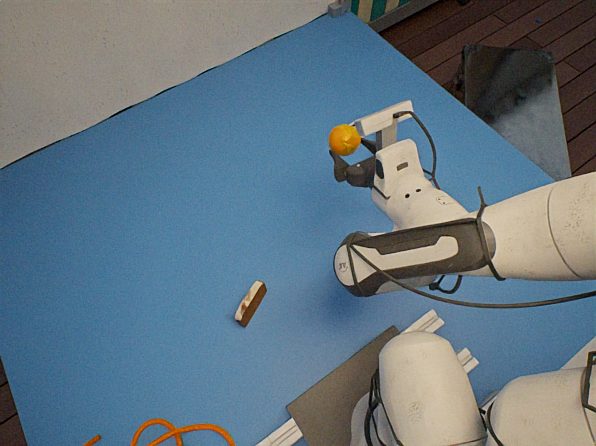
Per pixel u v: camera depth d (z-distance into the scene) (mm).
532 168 1069
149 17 1036
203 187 1068
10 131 1056
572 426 296
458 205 538
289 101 1206
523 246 396
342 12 1383
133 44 1068
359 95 1211
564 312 886
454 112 1169
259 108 1196
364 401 747
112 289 939
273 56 1302
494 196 1031
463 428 409
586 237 351
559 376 333
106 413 814
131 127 1174
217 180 1077
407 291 918
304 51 1309
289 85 1238
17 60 929
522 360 841
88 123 1167
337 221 1009
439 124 1149
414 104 1187
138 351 870
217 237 996
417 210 548
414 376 437
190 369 850
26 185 1085
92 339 885
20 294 939
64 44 968
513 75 1713
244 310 819
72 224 1024
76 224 1024
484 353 850
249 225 1010
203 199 1050
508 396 353
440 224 441
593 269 363
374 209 1022
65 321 906
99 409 818
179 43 1144
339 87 1228
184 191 1063
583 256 359
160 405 818
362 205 1029
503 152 1096
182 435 792
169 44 1127
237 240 991
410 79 1236
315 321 891
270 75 1261
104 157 1124
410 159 591
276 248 978
